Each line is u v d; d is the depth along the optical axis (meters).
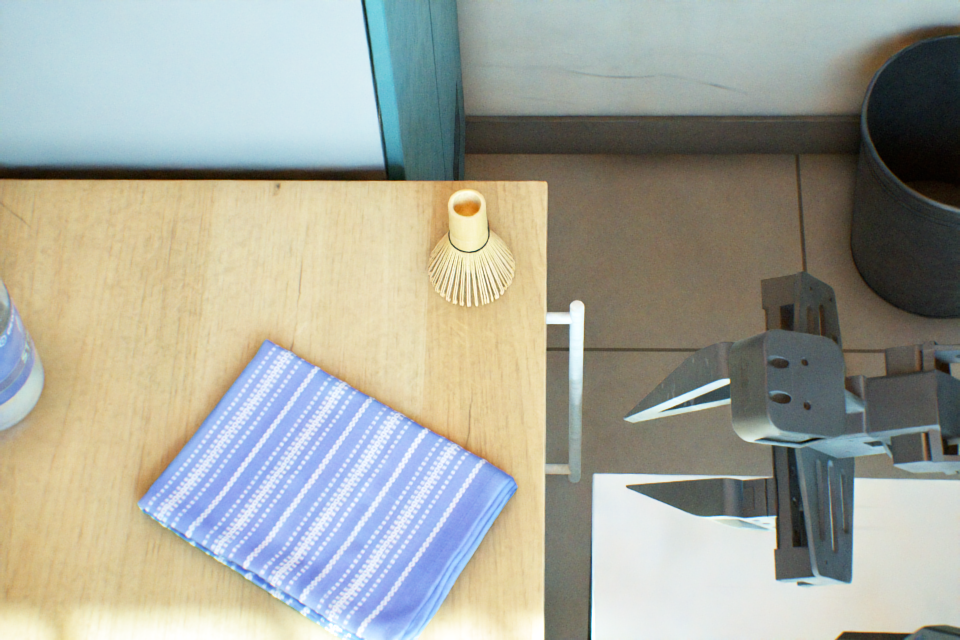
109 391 1.487
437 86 2.019
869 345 2.510
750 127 2.607
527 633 1.380
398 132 1.559
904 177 2.617
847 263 2.573
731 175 2.648
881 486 1.563
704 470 2.427
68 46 1.466
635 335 2.526
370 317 1.513
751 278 2.565
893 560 1.531
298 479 1.433
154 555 1.418
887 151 2.545
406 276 1.531
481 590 1.397
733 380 0.865
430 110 1.915
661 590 1.523
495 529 1.421
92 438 1.467
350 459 1.440
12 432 1.472
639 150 2.659
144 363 1.498
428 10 1.883
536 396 1.475
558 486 2.421
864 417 0.899
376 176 1.611
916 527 1.544
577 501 2.411
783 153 2.659
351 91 1.508
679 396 0.980
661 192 2.637
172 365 1.497
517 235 1.548
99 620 1.394
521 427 1.462
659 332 2.528
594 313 2.545
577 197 2.636
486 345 1.498
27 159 1.600
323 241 1.550
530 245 1.543
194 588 1.404
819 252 2.582
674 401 0.989
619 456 2.440
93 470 1.454
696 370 0.972
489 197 1.567
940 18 2.416
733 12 2.411
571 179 2.651
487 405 1.472
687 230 2.605
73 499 1.442
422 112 1.807
